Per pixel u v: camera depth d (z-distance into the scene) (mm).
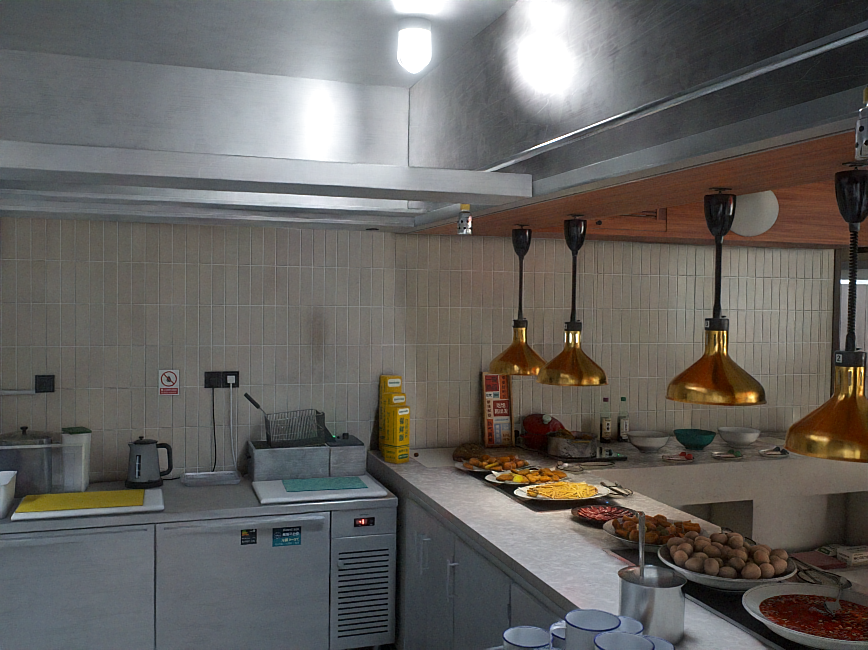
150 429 4257
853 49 1052
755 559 2450
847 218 2093
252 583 3729
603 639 1635
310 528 3803
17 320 4045
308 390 4507
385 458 4315
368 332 4602
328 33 2285
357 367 4589
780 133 1106
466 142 2350
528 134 1962
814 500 5068
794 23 1149
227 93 2684
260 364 4421
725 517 4700
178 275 4274
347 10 2099
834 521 5123
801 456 4628
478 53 2265
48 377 4089
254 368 4412
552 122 1844
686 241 4987
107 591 3536
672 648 1816
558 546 2887
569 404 5011
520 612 2640
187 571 3637
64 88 2532
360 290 4580
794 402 5541
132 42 2393
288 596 3782
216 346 4346
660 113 1451
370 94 2833
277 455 4159
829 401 2118
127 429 4223
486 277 4813
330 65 2604
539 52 1907
